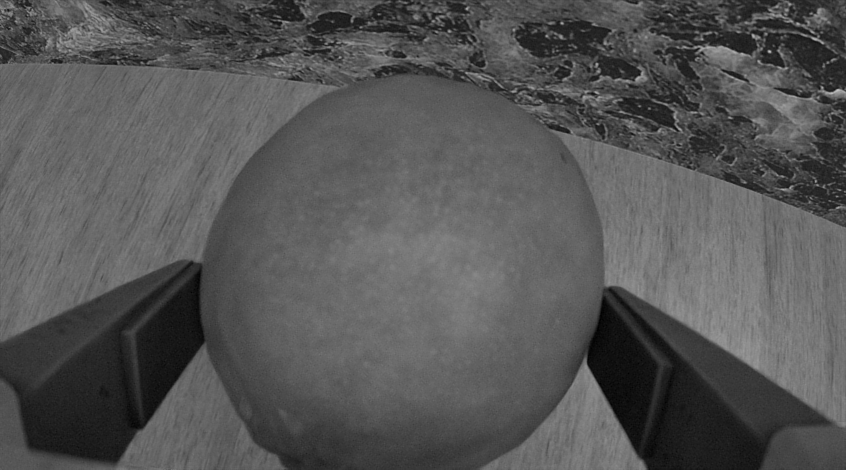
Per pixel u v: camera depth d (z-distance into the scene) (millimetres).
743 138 268
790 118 242
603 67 262
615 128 297
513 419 89
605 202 298
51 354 65
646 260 287
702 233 292
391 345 79
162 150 317
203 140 318
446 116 86
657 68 250
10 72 351
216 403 269
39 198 311
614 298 101
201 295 96
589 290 91
